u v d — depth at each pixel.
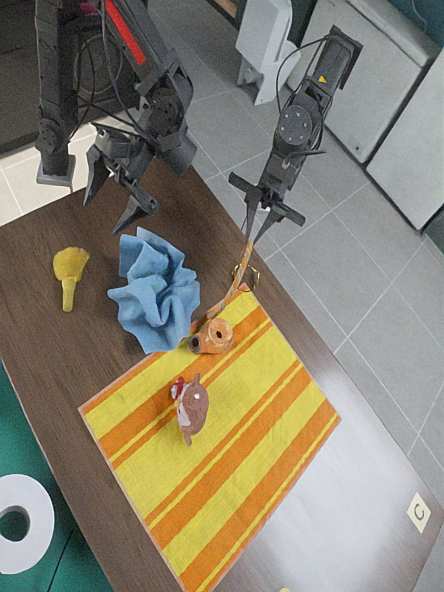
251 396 0.640
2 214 1.581
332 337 1.831
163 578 0.472
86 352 0.588
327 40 0.703
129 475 0.522
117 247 0.701
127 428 0.552
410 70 2.065
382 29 2.086
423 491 0.653
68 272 0.614
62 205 0.707
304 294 1.908
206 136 2.277
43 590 0.468
